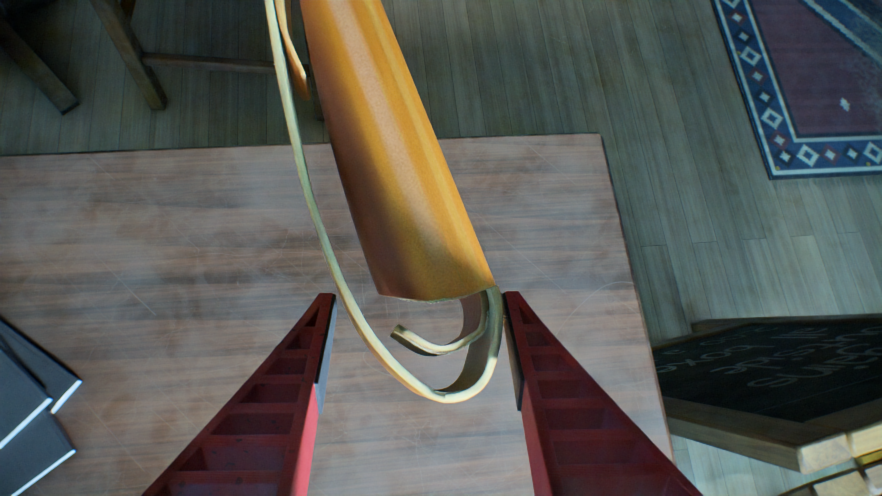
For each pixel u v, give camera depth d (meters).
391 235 0.179
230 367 0.495
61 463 0.456
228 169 0.556
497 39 1.593
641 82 1.596
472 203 0.572
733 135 1.569
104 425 0.469
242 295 0.517
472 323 0.192
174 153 0.556
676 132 1.552
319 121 1.448
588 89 1.569
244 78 1.467
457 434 0.496
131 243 0.522
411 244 0.176
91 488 0.452
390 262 0.180
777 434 0.474
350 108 0.185
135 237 0.524
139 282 0.511
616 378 0.527
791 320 1.062
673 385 0.777
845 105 1.641
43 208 0.524
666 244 1.435
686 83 1.612
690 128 1.561
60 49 1.440
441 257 0.176
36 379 0.466
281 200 0.551
